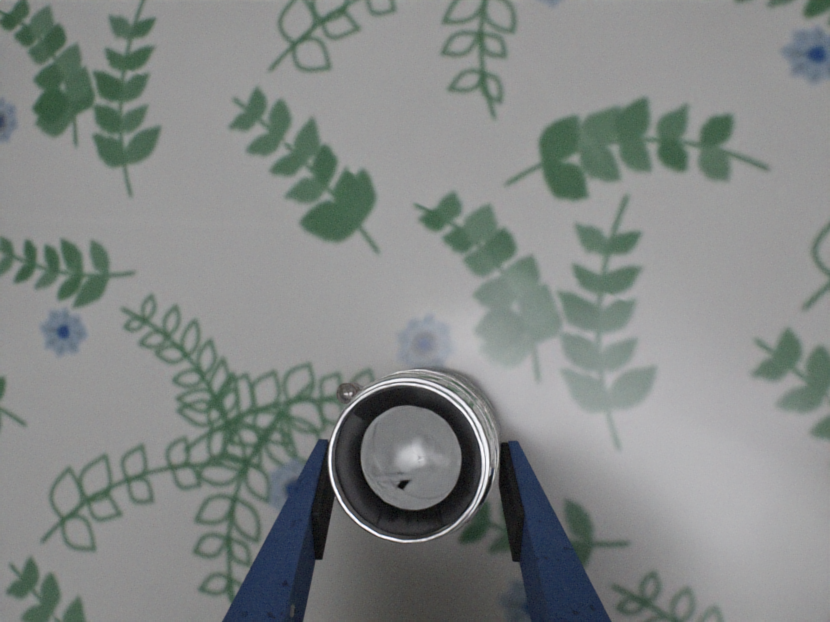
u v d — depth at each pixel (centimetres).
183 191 23.0
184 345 22.7
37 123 24.4
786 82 19.3
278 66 22.6
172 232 23.0
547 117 20.6
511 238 20.6
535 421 20.2
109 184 23.6
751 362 19.0
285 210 22.2
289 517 15.1
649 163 19.9
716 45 19.8
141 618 22.4
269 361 22.0
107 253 23.5
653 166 19.9
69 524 23.1
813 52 19.2
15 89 24.7
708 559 18.9
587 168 20.3
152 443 22.7
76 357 23.5
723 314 19.3
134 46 23.8
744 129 19.5
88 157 23.9
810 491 18.5
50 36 24.5
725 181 19.5
